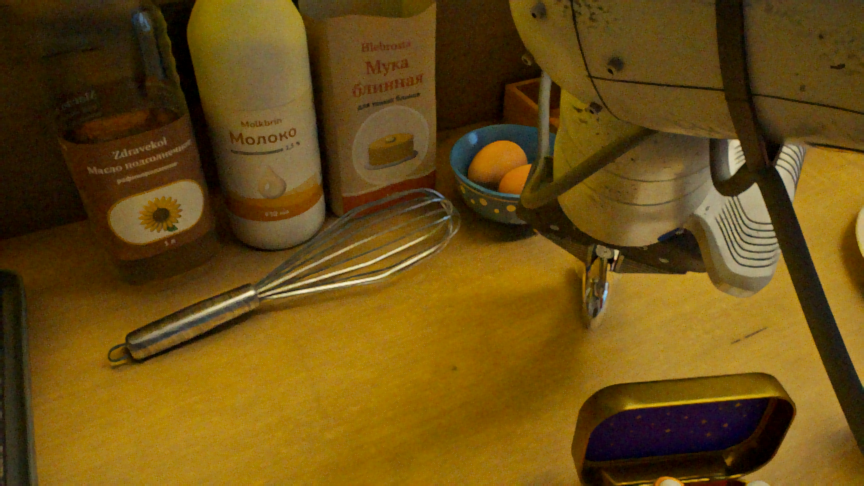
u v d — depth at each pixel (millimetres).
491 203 536
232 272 530
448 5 608
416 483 396
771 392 333
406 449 413
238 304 473
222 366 459
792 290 527
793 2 127
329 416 430
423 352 472
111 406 432
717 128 168
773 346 483
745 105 149
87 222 570
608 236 324
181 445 412
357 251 552
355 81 502
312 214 546
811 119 145
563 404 441
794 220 164
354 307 504
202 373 454
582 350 476
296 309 501
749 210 307
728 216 308
